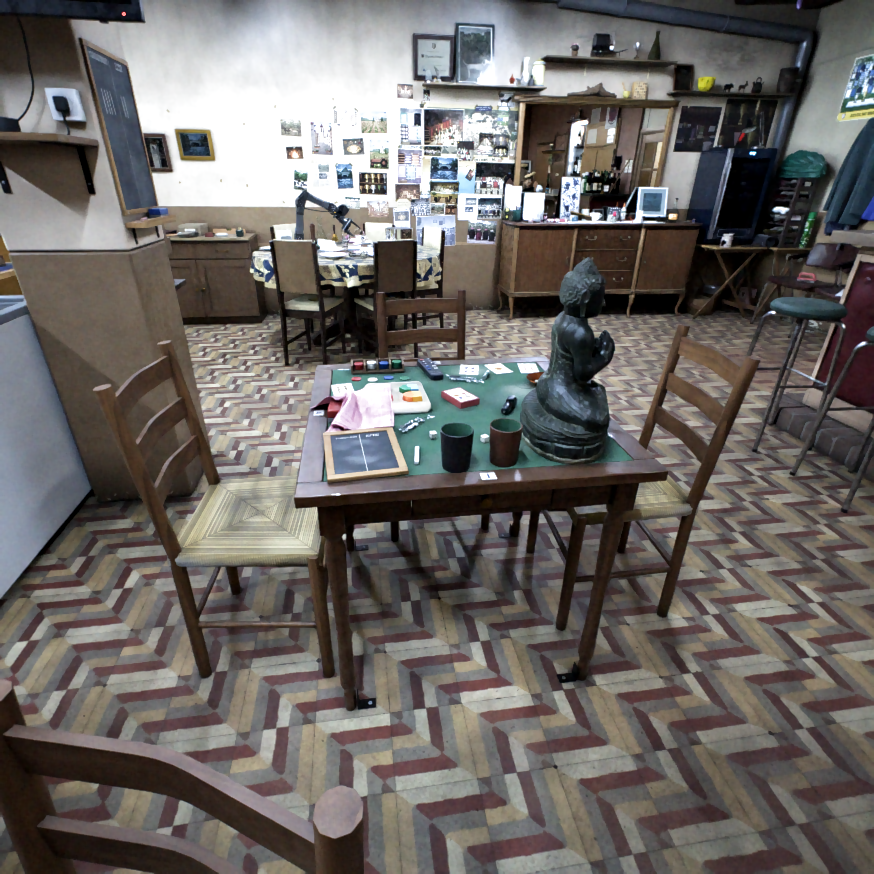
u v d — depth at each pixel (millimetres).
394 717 1365
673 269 5245
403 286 3733
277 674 1479
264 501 1478
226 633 1609
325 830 346
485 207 5183
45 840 491
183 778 420
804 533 2106
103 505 2224
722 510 2246
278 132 4627
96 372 1981
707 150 5123
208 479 1539
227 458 2606
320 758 1267
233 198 4812
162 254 2115
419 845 1105
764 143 5307
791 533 2105
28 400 1869
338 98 4577
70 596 1743
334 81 4516
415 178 4965
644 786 1218
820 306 2456
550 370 1156
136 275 1854
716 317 5457
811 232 5058
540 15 4522
